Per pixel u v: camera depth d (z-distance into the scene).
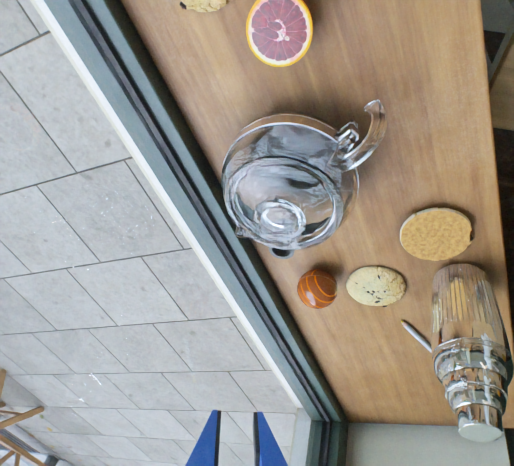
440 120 0.511
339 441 0.976
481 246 0.619
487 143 0.517
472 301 0.582
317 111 0.539
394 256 0.668
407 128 0.527
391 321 0.770
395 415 0.982
